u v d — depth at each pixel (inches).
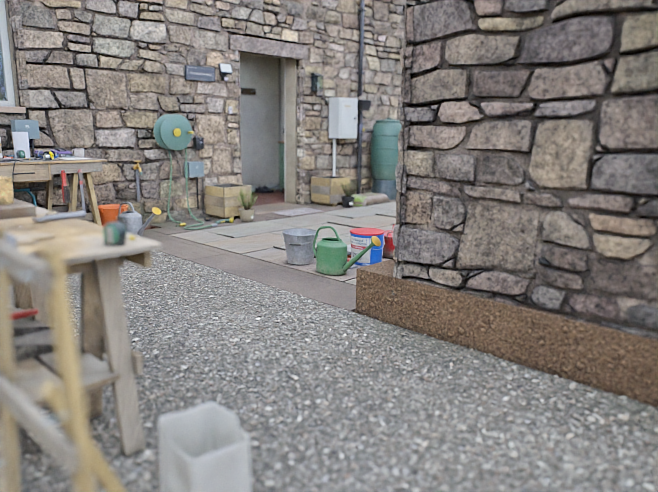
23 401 45.58
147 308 134.67
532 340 102.97
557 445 78.64
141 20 233.14
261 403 89.35
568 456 76.11
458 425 83.62
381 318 127.89
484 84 103.39
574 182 94.29
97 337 80.26
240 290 149.95
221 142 269.67
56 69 210.60
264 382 96.50
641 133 86.21
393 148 333.32
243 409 87.43
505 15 99.97
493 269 108.60
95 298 77.97
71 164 188.03
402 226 120.90
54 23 208.39
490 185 106.09
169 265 175.04
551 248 99.07
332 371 101.30
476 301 110.00
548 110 95.95
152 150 243.53
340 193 311.92
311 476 70.86
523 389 95.35
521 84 99.03
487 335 109.36
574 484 70.14
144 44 233.88
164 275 164.28
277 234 228.92
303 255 177.26
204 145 263.36
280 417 84.60
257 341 114.53
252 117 362.84
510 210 103.85
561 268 99.23
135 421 75.33
